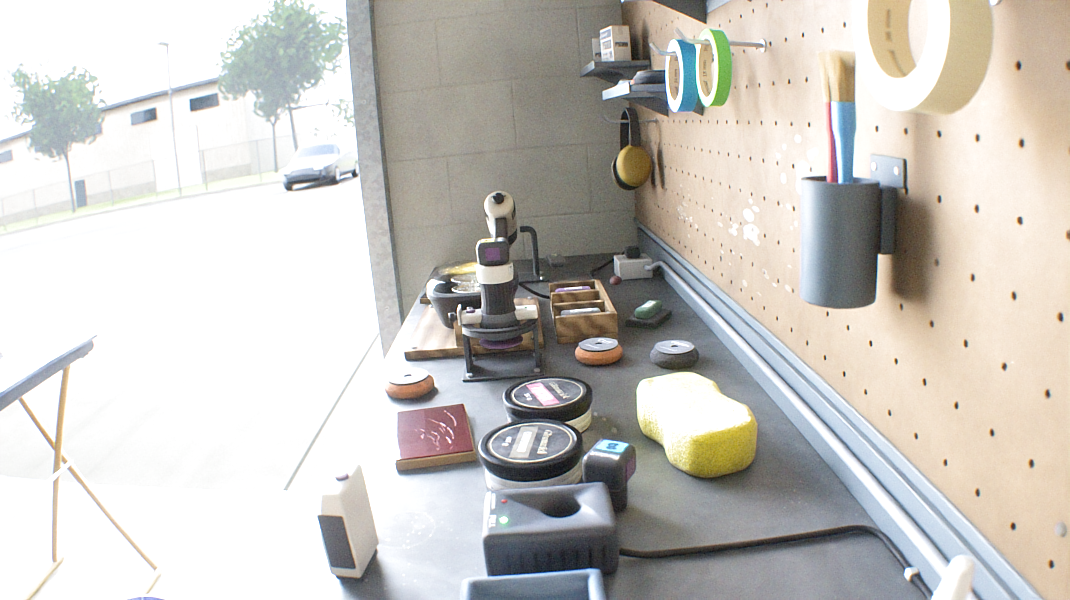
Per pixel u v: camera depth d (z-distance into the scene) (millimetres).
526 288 1453
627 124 1569
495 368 1078
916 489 495
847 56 452
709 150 1060
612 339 1105
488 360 1117
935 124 416
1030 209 317
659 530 616
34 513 2161
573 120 1837
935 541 448
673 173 1344
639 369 1032
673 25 1176
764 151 806
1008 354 353
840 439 651
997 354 366
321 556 607
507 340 1054
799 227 721
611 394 949
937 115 411
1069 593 265
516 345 1055
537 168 1874
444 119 1831
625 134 1585
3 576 1707
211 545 2052
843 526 560
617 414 883
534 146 1857
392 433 877
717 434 679
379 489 734
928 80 295
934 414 453
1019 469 336
